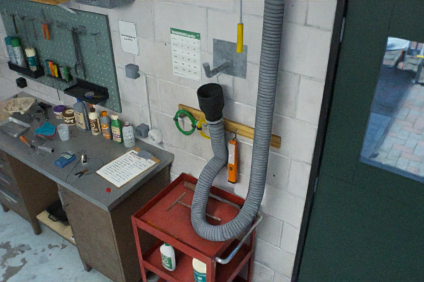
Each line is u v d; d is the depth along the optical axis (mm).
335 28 1449
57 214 3001
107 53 2258
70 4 2273
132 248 2385
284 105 1747
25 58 2837
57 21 2429
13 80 3160
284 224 2111
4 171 2797
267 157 1769
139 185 2189
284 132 1819
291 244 2153
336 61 1523
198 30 1825
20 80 2997
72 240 2787
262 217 2044
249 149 1999
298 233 2082
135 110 2394
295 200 1980
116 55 2253
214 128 1856
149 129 2375
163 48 2011
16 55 2752
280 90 1722
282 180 1968
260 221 2019
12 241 3025
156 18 1939
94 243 2432
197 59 1909
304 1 1464
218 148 1948
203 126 1980
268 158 1953
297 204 1985
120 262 2338
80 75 2524
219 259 1820
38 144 2502
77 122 2604
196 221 1948
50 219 2963
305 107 1688
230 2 1654
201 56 1890
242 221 1841
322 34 1485
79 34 2327
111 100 2454
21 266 2824
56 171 2266
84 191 2116
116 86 2363
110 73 2331
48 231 3107
